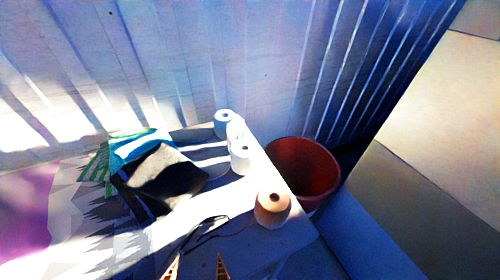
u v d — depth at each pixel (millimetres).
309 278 1163
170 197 547
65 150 737
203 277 443
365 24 944
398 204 703
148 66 668
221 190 612
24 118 615
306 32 844
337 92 1208
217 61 751
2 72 519
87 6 512
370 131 1850
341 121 1487
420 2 1016
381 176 735
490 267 510
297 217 556
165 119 831
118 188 556
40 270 440
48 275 433
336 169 1019
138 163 572
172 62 684
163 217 528
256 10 689
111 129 749
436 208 590
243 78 862
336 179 971
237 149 609
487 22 401
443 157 537
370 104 1486
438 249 618
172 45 649
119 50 596
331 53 974
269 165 694
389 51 1175
